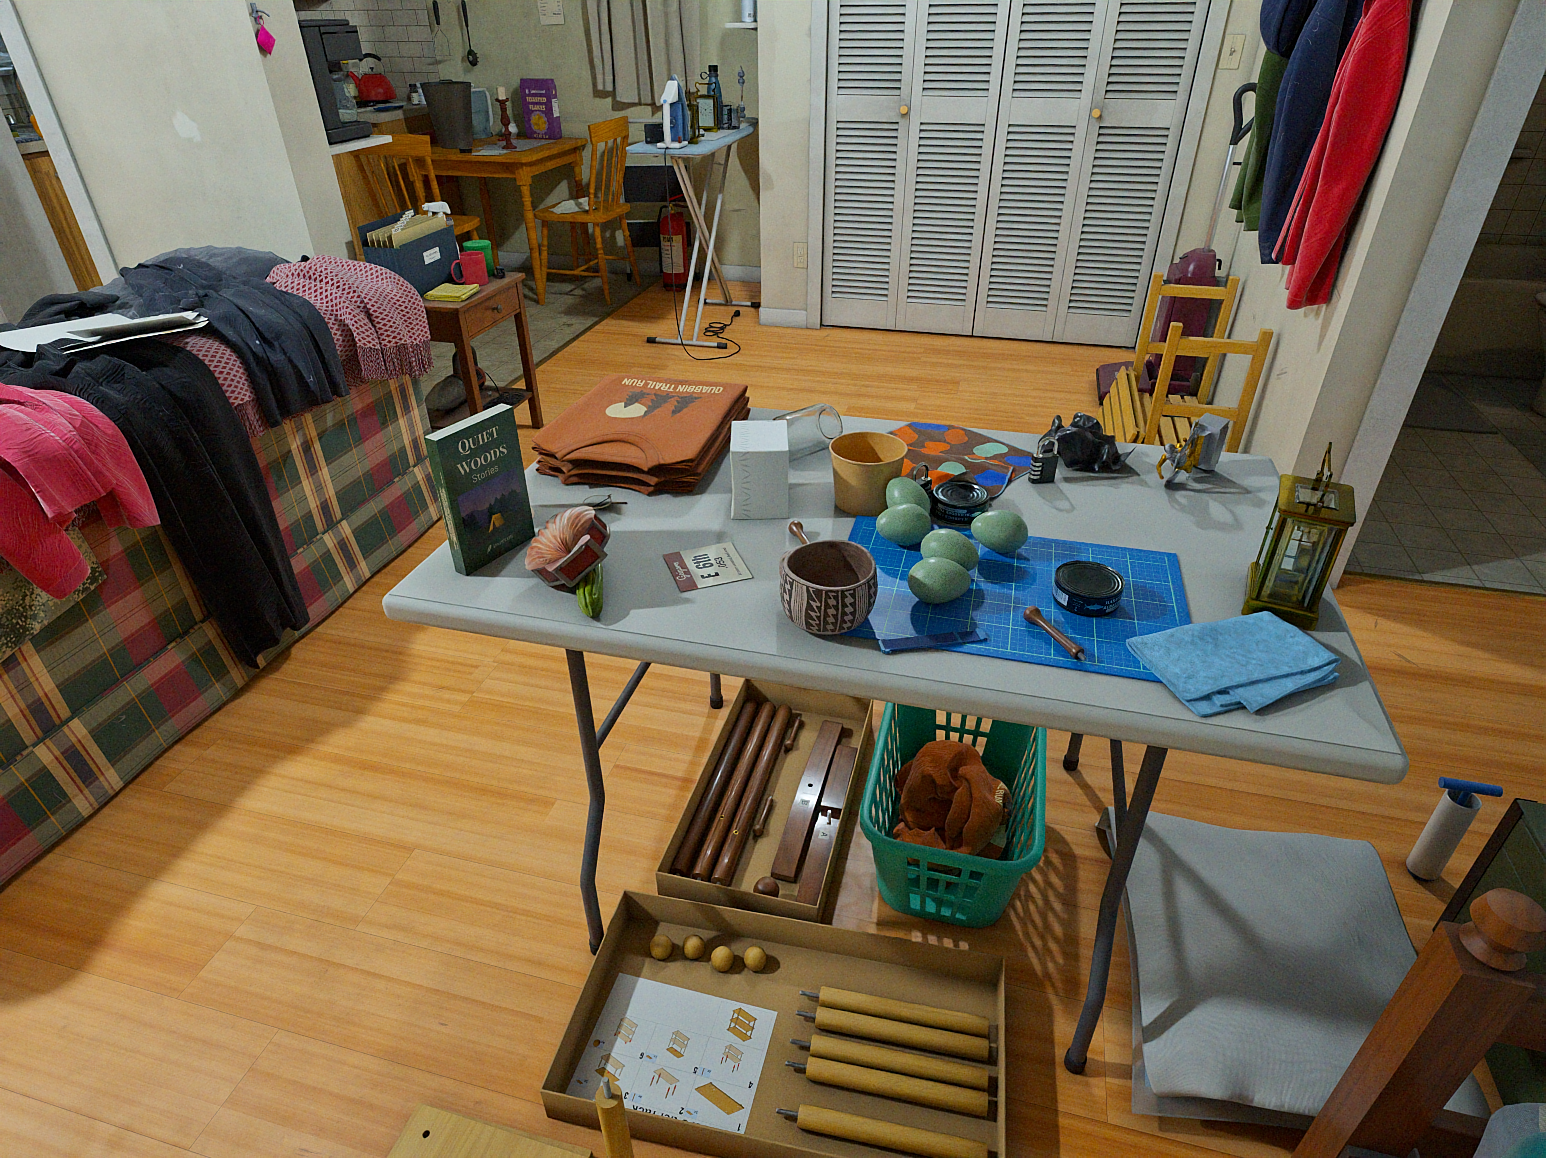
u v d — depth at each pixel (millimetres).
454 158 4536
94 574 1798
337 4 5038
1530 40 1798
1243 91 3064
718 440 1492
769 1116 1336
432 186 4250
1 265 3736
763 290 4477
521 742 2018
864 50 3842
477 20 4891
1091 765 1943
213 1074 1400
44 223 3877
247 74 2463
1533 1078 1268
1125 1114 1338
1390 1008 969
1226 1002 1322
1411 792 1869
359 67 4970
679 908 1586
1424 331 2116
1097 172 3866
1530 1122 860
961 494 1349
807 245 4300
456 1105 1357
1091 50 3624
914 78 3838
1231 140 3150
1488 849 1444
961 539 1182
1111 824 1664
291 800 1878
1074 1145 1303
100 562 1814
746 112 4785
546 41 4857
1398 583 2527
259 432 2105
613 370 4026
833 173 4124
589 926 1527
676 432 1481
